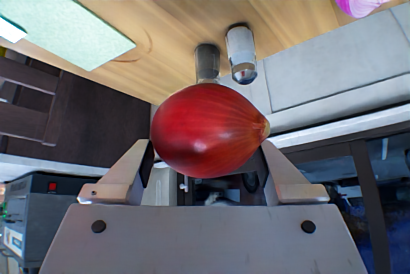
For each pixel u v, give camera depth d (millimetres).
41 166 750
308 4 286
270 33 340
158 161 1061
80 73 412
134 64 398
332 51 702
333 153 679
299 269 79
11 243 795
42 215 750
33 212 729
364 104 598
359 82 628
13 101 728
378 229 551
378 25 626
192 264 81
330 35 718
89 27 301
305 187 118
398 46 579
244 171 854
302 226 92
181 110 128
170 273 78
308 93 718
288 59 796
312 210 100
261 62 856
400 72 563
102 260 80
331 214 98
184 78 451
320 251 84
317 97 697
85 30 305
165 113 134
